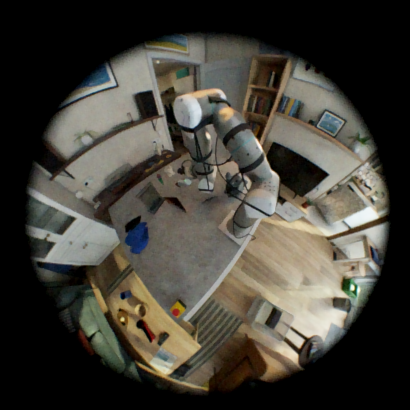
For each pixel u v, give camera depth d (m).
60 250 0.461
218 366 0.486
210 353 0.594
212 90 0.167
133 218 0.689
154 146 1.181
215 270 0.515
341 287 0.758
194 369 0.457
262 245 1.334
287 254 1.232
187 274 0.502
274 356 0.363
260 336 0.677
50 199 0.302
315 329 0.543
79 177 0.601
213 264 0.533
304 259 1.157
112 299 0.595
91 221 0.729
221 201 0.769
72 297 0.452
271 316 0.765
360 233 0.651
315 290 0.869
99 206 0.779
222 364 0.501
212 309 0.913
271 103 0.712
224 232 0.621
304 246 1.270
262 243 1.350
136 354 0.484
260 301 0.900
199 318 0.851
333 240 1.155
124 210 0.730
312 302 0.785
